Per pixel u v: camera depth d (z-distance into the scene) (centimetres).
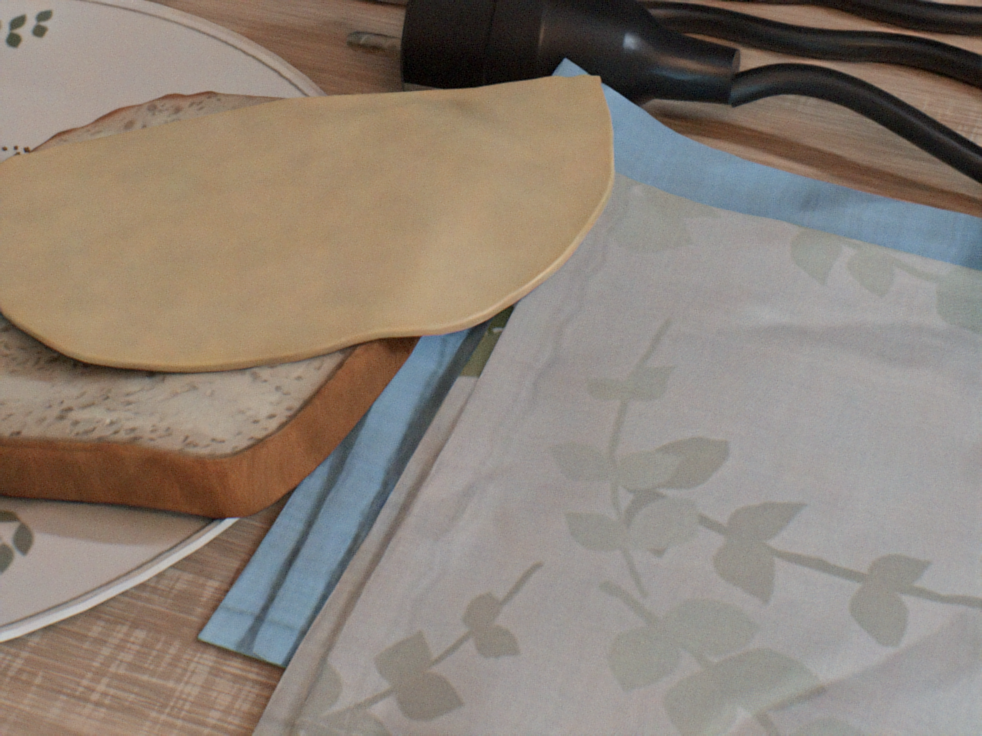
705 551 43.8
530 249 46.5
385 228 46.5
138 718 42.2
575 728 40.8
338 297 45.1
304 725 41.5
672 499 44.8
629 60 53.0
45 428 44.0
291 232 46.9
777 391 47.0
